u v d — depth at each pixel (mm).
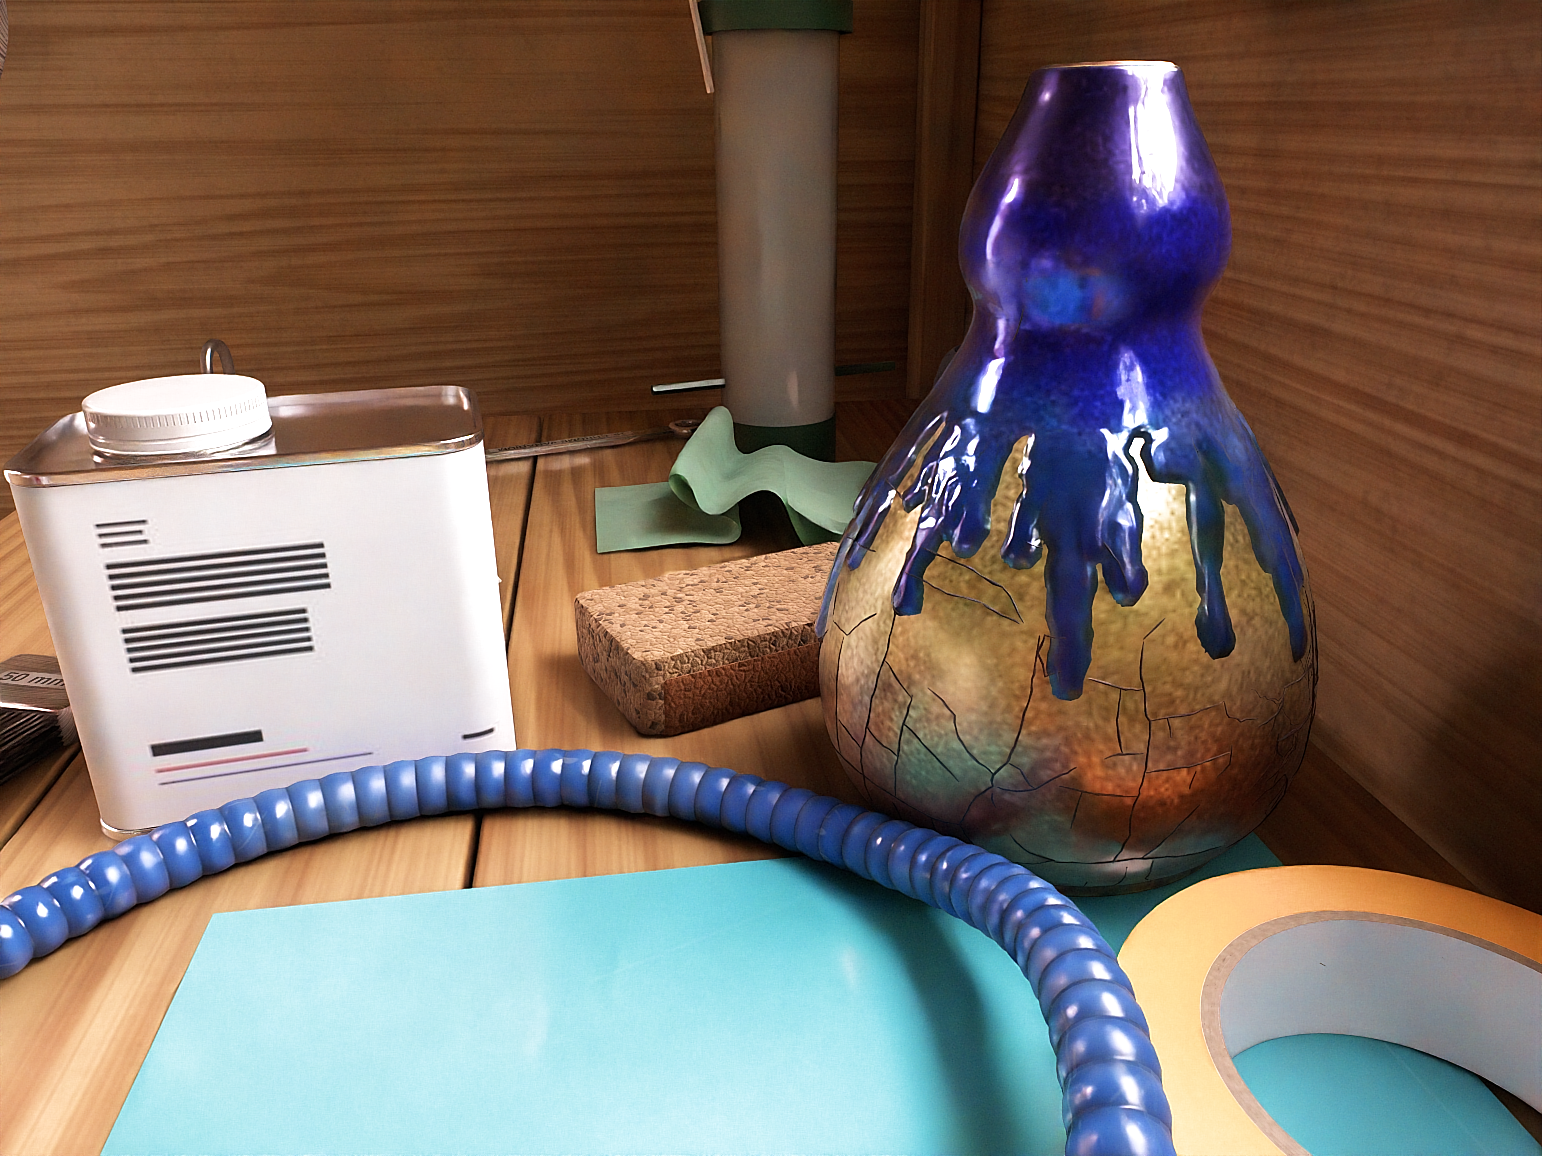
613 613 397
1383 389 387
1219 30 473
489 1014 260
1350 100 394
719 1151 226
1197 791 268
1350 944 244
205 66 728
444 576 323
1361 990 247
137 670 308
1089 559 259
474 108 760
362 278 789
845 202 818
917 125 800
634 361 839
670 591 415
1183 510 263
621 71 765
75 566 294
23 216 744
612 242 805
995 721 267
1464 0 340
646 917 291
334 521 308
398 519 313
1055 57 640
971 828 281
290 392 811
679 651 370
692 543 545
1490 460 342
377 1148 227
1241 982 237
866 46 781
